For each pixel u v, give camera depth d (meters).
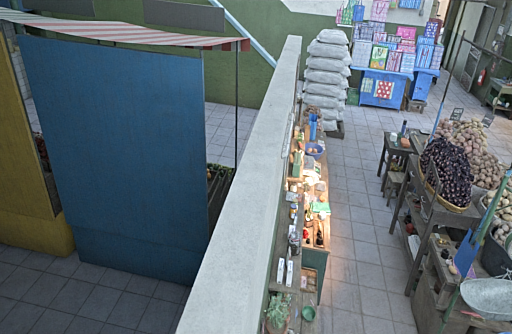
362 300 4.124
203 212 3.437
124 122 3.148
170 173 3.302
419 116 9.137
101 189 3.568
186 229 3.583
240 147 7.031
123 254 4.006
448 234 4.500
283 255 2.543
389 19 9.674
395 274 4.502
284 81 2.767
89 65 2.960
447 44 13.417
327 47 6.827
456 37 12.702
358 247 4.869
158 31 4.468
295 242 2.482
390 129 8.307
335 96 7.259
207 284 1.070
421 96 9.100
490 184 3.982
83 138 3.321
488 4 10.625
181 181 3.319
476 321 3.254
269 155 1.763
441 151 3.892
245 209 1.388
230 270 1.122
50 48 2.961
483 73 10.282
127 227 3.740
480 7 11.115
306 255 3.604
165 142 3.157
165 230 3.649
